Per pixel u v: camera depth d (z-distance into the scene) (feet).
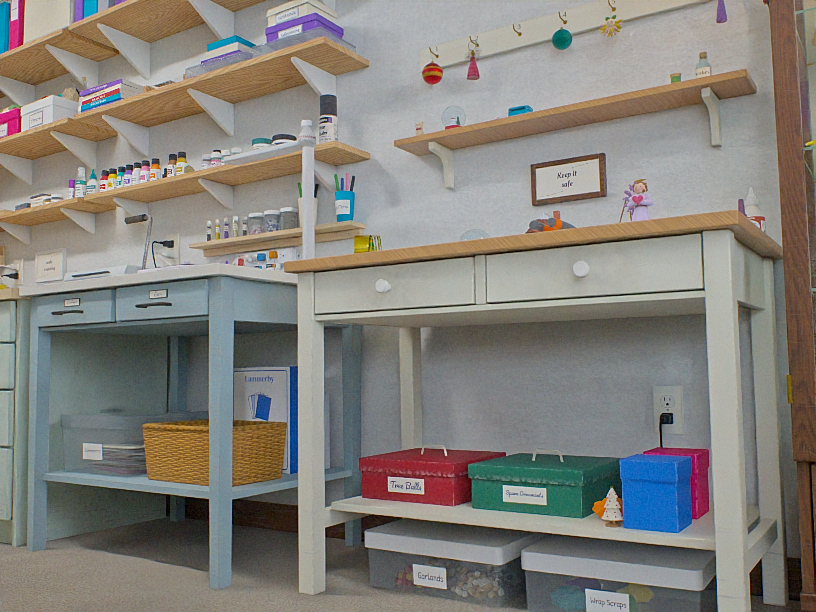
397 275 5.540
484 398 6.960
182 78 8.888
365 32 7.933
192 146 9.255
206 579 6.257
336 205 7.731
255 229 8.442
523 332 6.791
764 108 5.823
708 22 6.082
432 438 7.228
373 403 7.614
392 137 7.673
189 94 8.579
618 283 4.667
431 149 7.014
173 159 8.849
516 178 6.912
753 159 5.846
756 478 5.708
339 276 5.824
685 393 6.019
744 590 4.178
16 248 11.183
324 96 7.760
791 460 5.589
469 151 7.189
